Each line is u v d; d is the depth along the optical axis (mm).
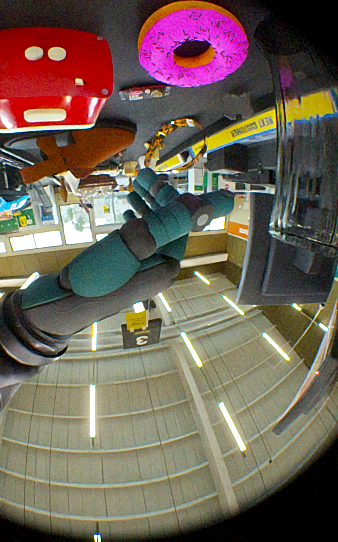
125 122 236
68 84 67
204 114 189
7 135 191
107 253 66
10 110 68
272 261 229
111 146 255
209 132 236
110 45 67
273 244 225
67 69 62
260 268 259
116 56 82
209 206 60
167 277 75
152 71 84
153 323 1443
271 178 271
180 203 66
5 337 66
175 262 78
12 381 63
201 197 66
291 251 205
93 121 117
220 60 53
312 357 2063
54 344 80
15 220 5748
